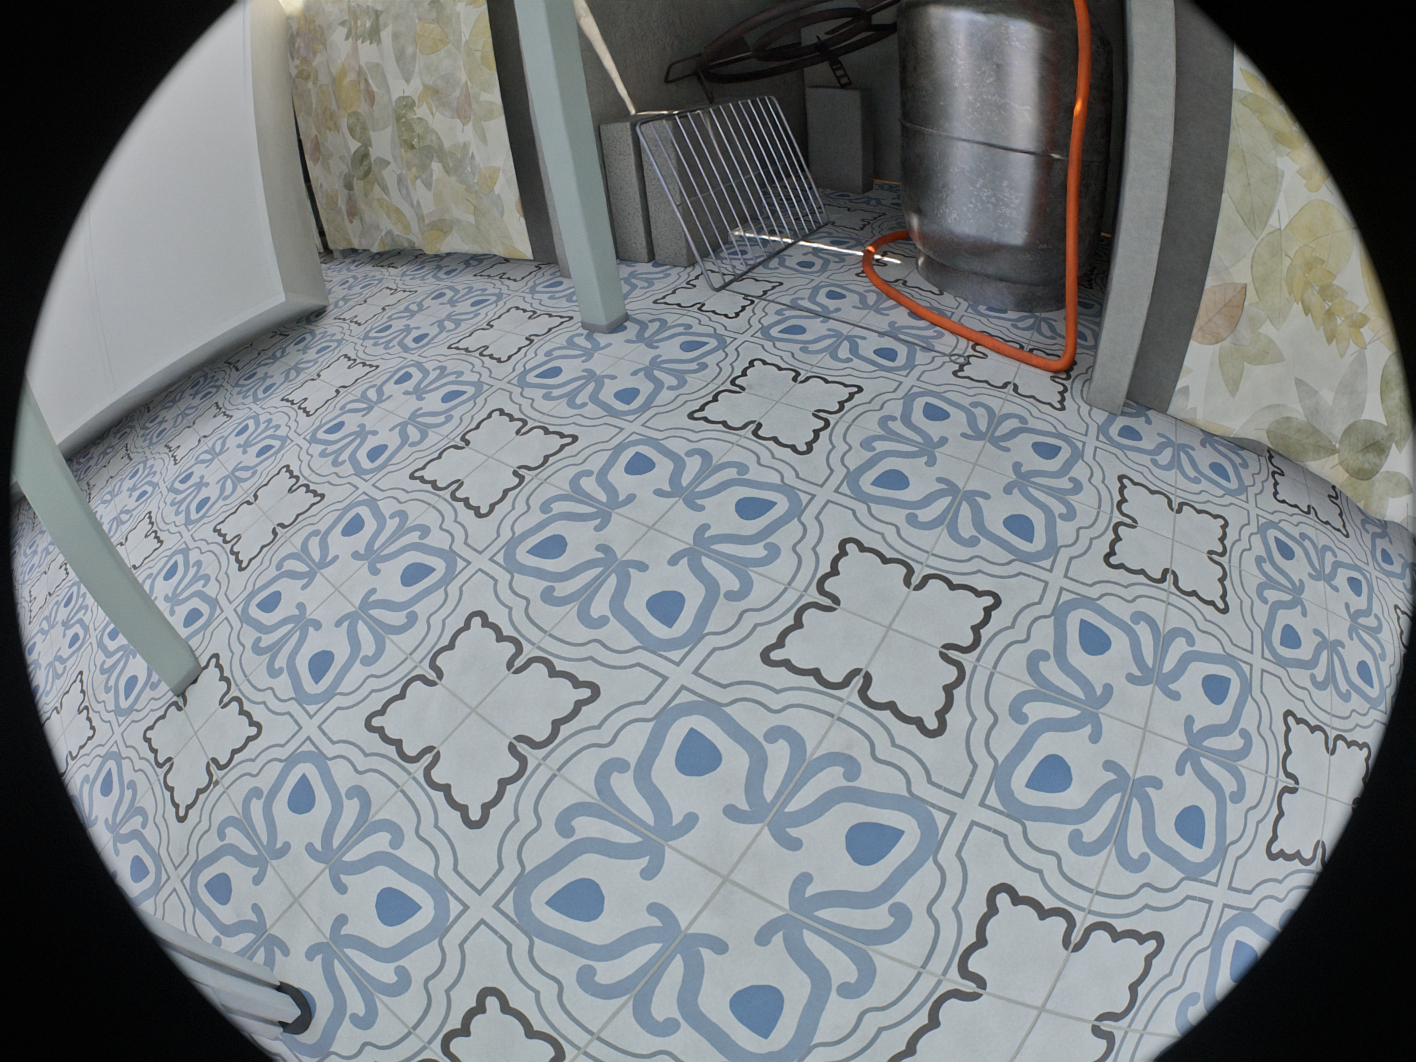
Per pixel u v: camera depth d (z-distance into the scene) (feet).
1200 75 1.057
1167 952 0.717
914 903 0.935
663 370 2.266
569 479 1.862
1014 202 2.085
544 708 1.309
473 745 1.245
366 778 1.177
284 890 0.944
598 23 2.325
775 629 1.421
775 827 1.083
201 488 2.091
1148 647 1.246
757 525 1.663
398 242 3.556
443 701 1.329
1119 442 1.798
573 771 1.196
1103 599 1.369
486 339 2.633
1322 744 0.904
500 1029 0.783
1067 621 1.340
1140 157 1.306
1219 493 1.583
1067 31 1.515
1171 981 0.664
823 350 2.290
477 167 2.731
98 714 1.229
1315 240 1.013
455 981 0.850
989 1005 0.754
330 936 0.883
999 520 1.600
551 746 1.240
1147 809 0.962
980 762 1.125
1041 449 1.798
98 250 1.793
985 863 0.968
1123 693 1.174
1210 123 1.148
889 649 1.351
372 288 3.497
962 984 0.799
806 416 1.993
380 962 0.859
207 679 1.368
